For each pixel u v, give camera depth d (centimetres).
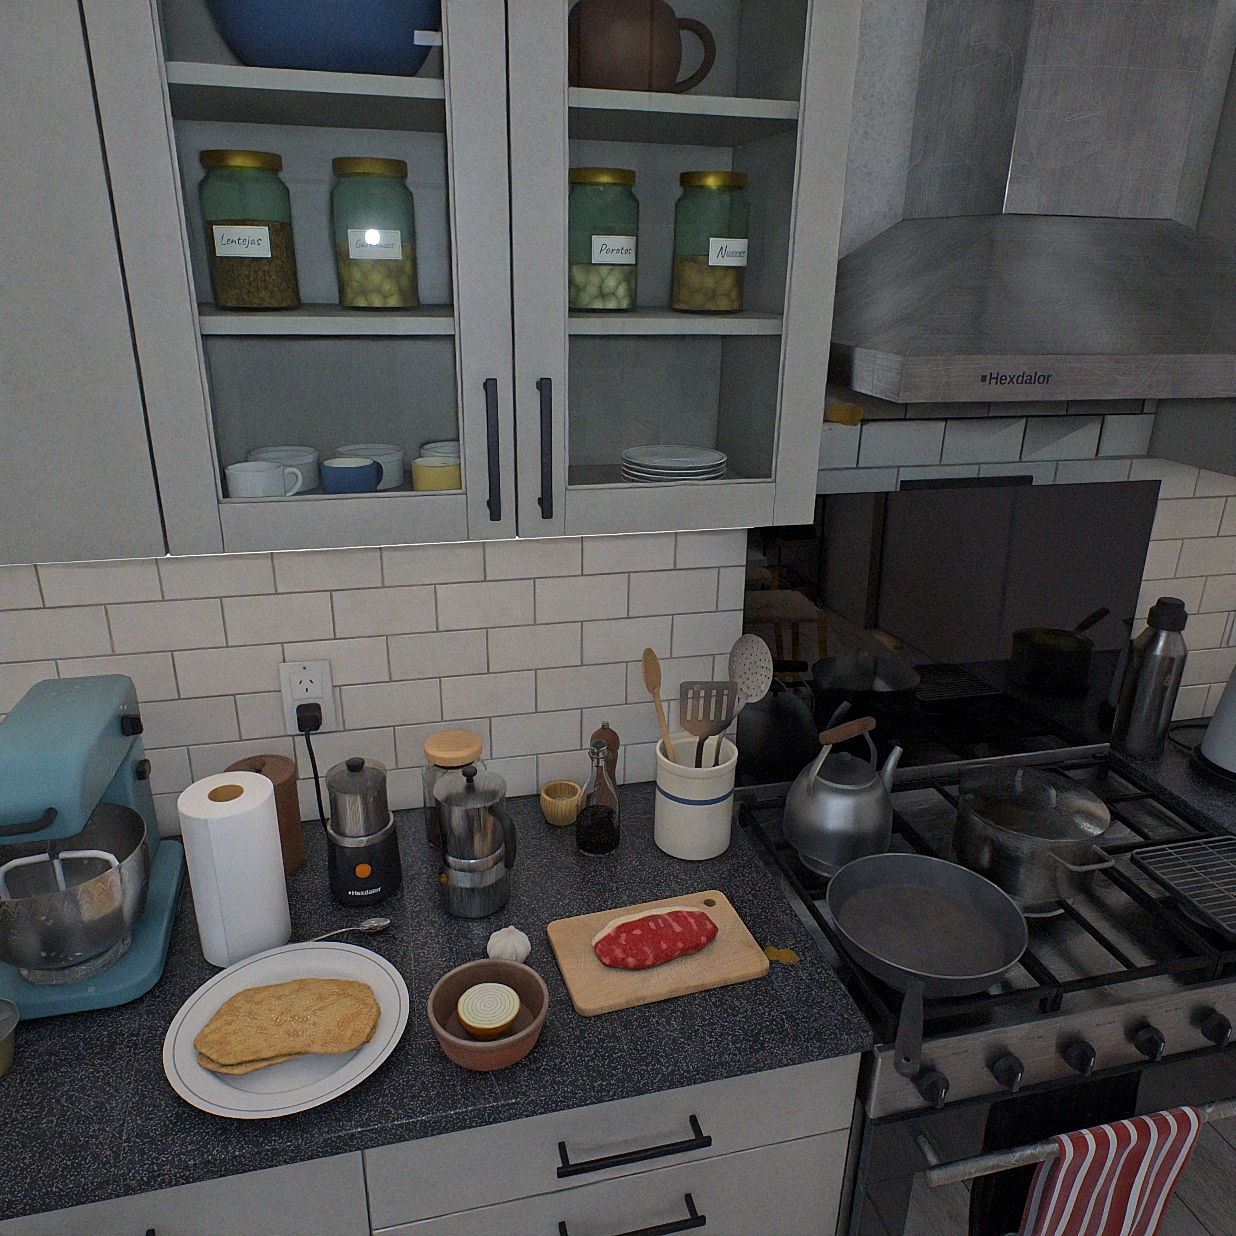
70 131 86.1
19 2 82.0
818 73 100.1
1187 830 161.9
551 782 155.8
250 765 136.0
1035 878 136.0
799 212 104.8
